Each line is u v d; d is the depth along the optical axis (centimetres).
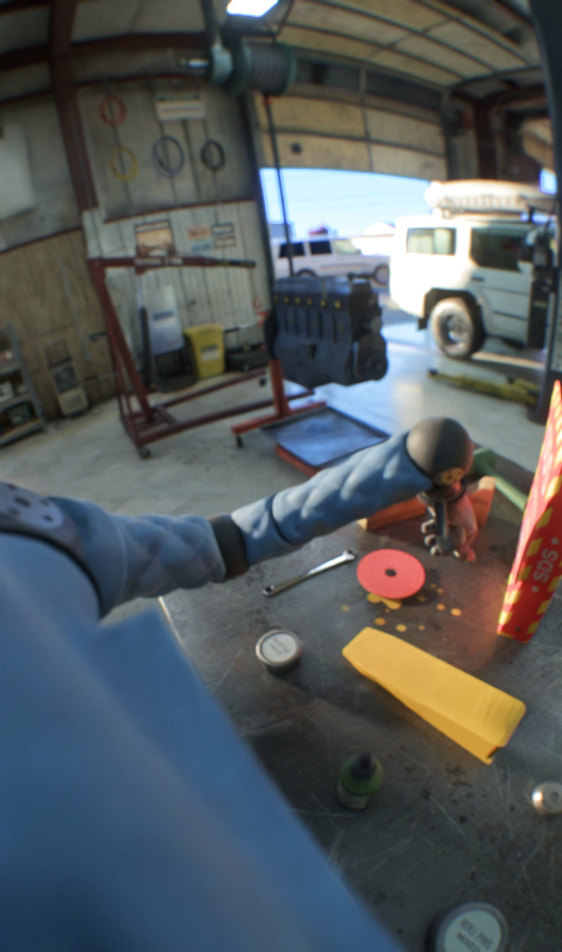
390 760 42.2
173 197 370.2
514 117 416.0
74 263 371.7
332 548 73.2
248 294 478.2
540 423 274.4
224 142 357.0
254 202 408.3
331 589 65.5
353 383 198.7
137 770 7.7
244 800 11.8
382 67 321.4
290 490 48.4
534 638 50.0
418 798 37.8
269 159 372.5
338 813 38.5
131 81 270.4
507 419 287.5
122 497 274.2
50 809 5.4
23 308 374.2
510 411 299.0
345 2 168.7
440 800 36.9
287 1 169.1
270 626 61.7
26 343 397.2
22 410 409.3
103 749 7.3
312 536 47.3
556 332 229.2
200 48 265.2
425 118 385.0
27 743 6.5
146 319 285.3
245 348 485.2
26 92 233.4
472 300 381.9
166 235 395.2
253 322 503.6
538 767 36.1
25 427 408.1
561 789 31.9
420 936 25.7
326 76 329.2
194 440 328.3
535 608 45.7
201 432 339.2
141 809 6.3
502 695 41.0
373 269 1126.1
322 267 1104.3
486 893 27.2
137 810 6.2
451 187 323.3
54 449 375.7
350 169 411.4
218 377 465.7
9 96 228.4
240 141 362.7
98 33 201.2
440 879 30.0
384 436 248.9
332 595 64.5
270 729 48.4
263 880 8.6
